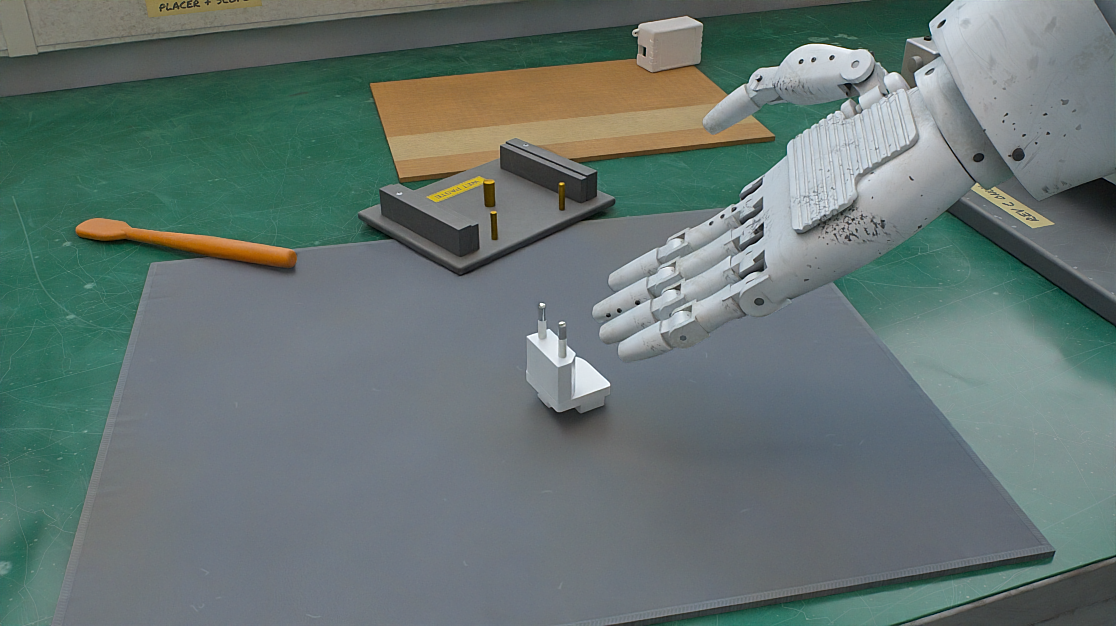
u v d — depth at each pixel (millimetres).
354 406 517
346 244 662
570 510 452
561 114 851
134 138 828
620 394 523
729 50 1005
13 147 816
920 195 380
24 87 933
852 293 613
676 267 468
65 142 823
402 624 398
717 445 488
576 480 468
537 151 722
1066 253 620
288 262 626
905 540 434
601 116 847
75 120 864
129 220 703
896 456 480
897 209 383
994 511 448
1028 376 540
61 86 943
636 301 478
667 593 410
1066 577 422
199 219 703
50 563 431
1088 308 597
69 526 450
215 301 604
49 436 503
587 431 498
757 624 401
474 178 730
